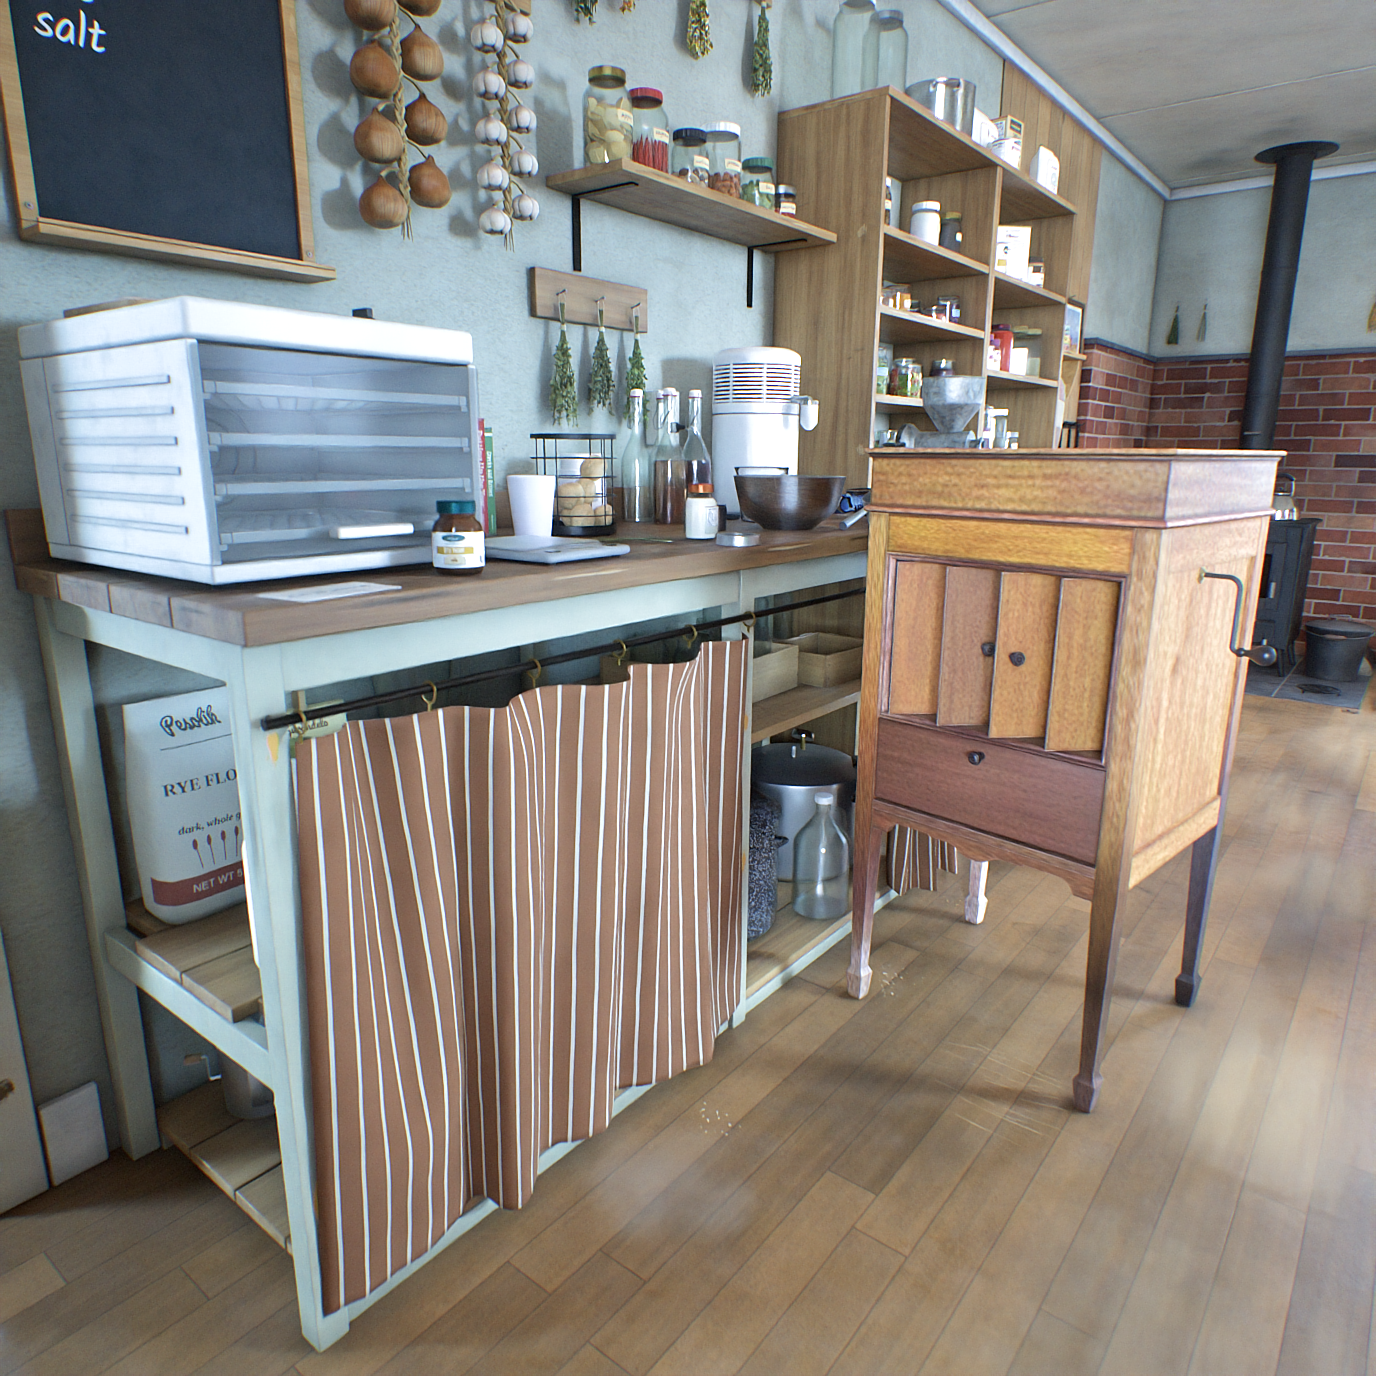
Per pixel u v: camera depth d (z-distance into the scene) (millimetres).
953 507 1545
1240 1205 1362
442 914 1147
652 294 2108
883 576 1665
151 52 1265
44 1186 1370
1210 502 1429
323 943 1029
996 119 3087
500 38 1596
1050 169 3187
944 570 1631
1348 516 4873
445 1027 1168
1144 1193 1384
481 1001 1221
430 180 1525
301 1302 1134
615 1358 1127
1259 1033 1769
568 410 1900
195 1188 1382
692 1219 1333
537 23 1756
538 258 1842
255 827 975
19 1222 1318
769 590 1653
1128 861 1456
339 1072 1061
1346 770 3256
